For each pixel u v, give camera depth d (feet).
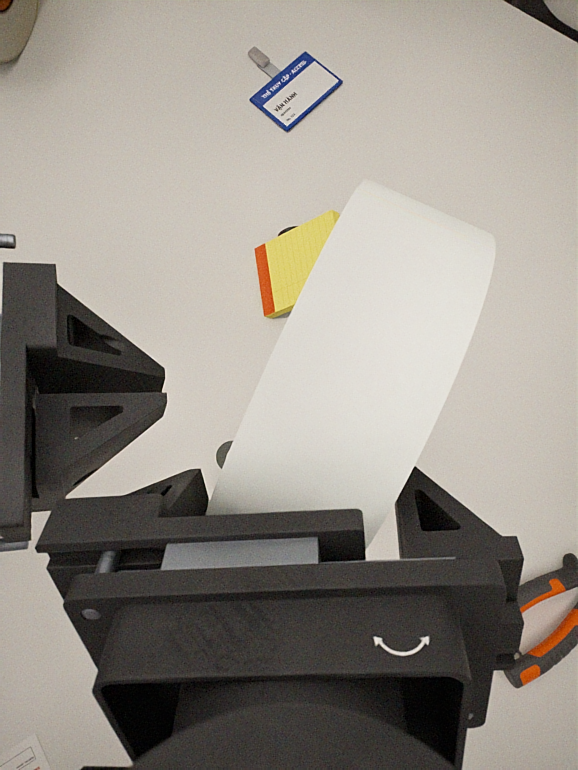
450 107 2.331
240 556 0.509
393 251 0.631
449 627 0.447
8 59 2.290
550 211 2.222
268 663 0.437
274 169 2.254
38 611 1.850
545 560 1.906
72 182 2.228
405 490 0.651
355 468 0.598
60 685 1.799
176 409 2.015
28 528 0.610
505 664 0.626
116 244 2.167
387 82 2.357
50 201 2.207
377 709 0.444
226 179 2.240
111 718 0.476
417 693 0.556
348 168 2.258
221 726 0.241
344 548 0.524
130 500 0.563
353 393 0.588
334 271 0.608
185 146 2.274
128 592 0.483
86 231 2.179
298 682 0.435
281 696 0.427
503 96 2.346
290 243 2.020
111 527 0.539
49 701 1.787
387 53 2.391
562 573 1.834
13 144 2.266
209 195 2.222
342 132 2.298
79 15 2.418
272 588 0.472
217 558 0.510
